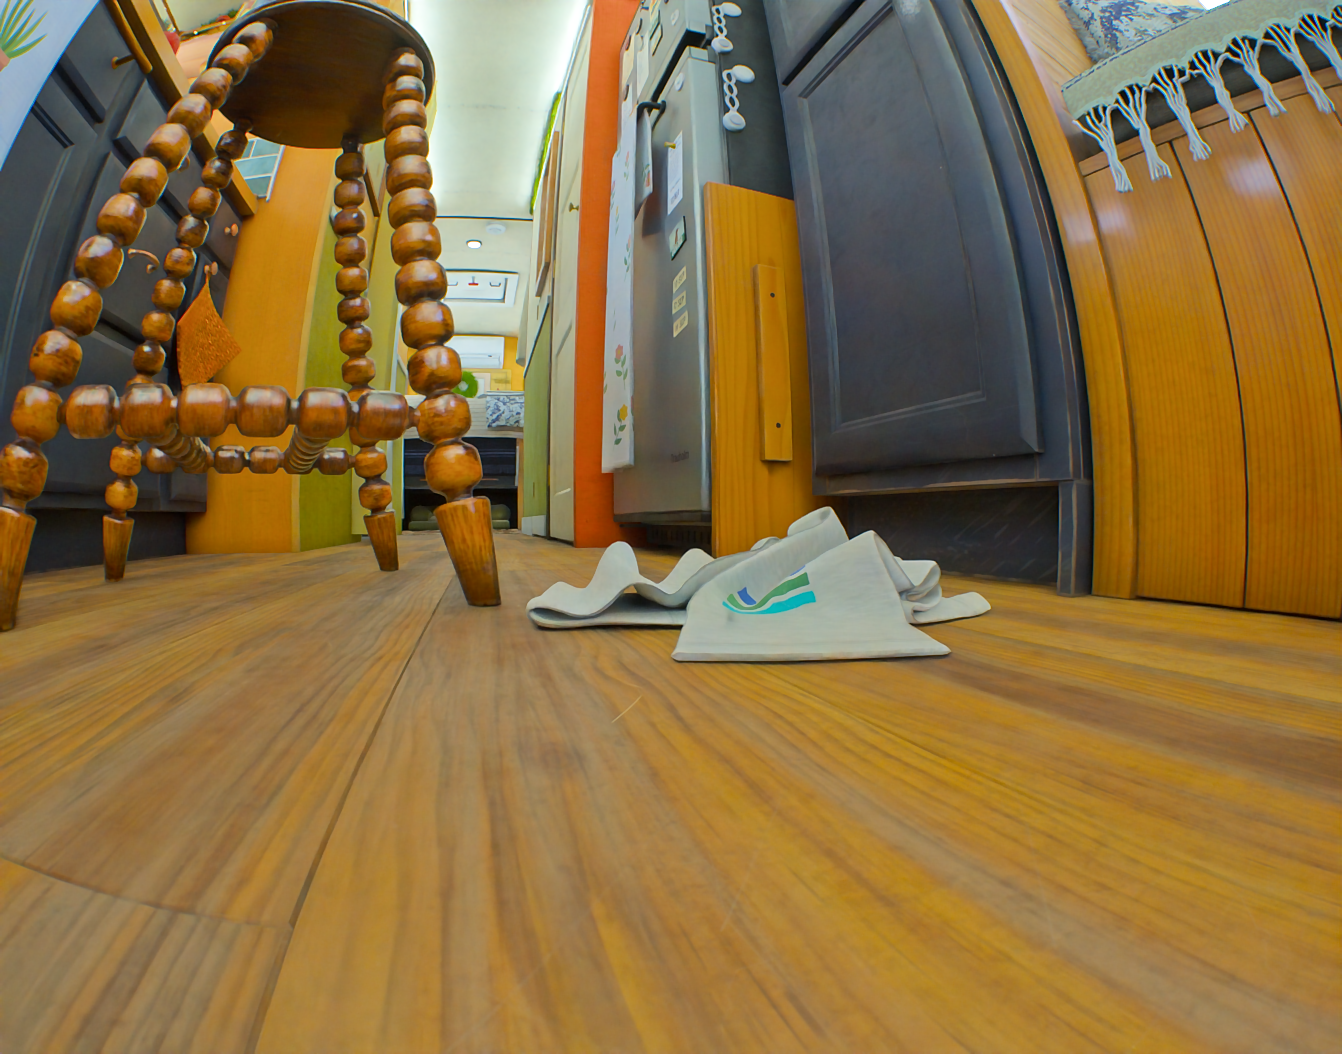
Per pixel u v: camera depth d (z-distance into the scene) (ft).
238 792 0.332
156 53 1.289
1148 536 1.113
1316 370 0.553
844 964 0.205
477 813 0.364
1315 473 0.598
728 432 2.540
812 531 1.263
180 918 0.177
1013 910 0.216
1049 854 0.257
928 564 1.119
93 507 1.968
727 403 2.535
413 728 0.523
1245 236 0.657
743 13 2.626
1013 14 1.088
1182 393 0.969
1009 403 1.393
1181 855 0.201
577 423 4.318
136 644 0.711
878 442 2.007
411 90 1.297
